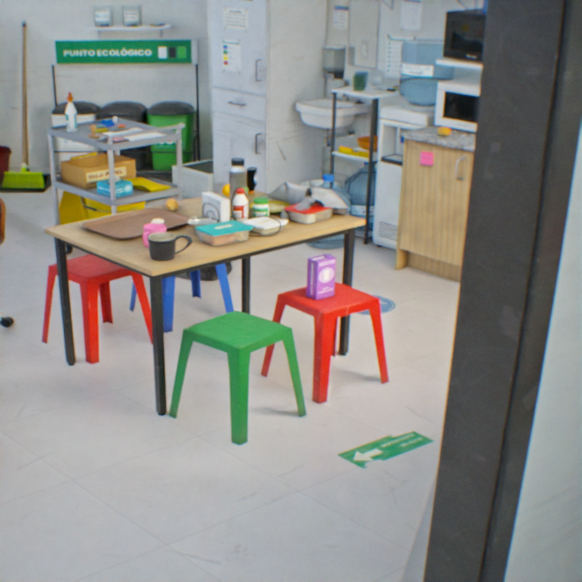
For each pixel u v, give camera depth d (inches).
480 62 198.64
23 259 230.70
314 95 248.45
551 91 61.27
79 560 124.70
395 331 189.12
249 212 172.43
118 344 185.75
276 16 232.54
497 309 70.06
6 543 128.25
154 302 150.00
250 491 138.85
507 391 71.74
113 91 286.68
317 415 159.00
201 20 274.83
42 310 201.76
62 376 173.61
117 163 222.05
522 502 79.37
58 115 279.29
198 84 283.49
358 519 131.98
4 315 193.57
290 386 168.63
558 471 80.83
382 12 228.93
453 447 77.60
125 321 195.81
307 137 252.48
